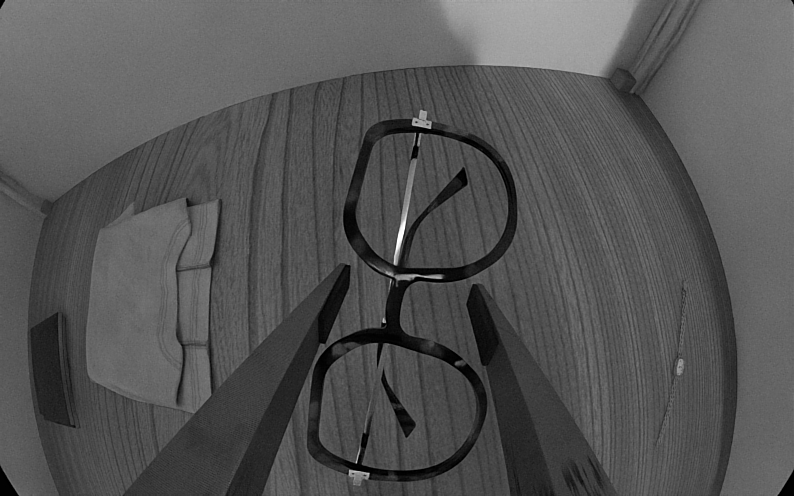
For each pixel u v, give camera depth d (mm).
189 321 182
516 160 229
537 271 192
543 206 212
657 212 207
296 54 237
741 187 136
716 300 164
